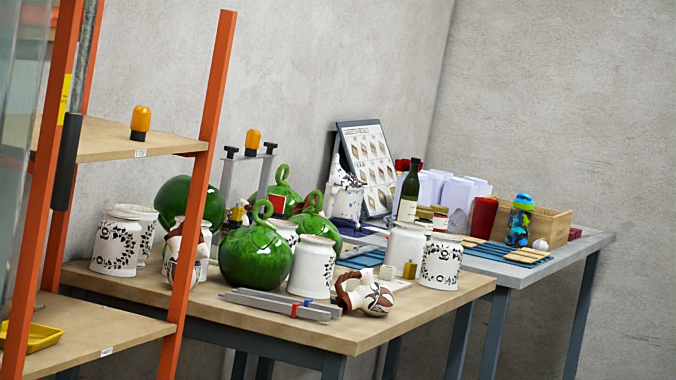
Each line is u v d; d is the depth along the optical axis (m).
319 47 5.590
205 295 4.118
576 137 6.858
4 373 3.233
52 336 3.486
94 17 2.697
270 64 5.215
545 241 5.843
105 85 4.215
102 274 4.145
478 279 5.054
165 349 3.930
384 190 6.043
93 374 4.501
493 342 5.301
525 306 6.962
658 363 6.812
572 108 6.856
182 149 3.733
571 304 6.904
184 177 4.422
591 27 6.815
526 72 6.905
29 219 3.198
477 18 6.953
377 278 4.705
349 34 5.842
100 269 4.155
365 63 6.069
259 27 5.070
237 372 5.330
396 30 6.326
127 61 4.301
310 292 4.317
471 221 5.918
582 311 6.710
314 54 5.559
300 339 3.956
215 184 5.005
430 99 6.945
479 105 6.972
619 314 6.848
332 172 5.531
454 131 7.010
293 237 4.482
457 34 6.983
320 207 4.648
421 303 4.518
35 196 3.191
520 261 5.454
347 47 5.850
